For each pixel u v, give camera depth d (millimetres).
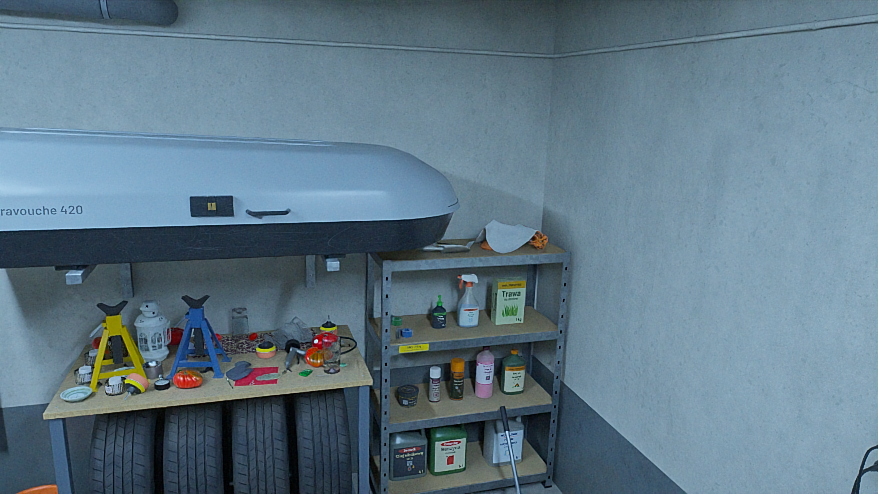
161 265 2623
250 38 2503
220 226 1866
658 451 2286
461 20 2758
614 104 2465
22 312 2506
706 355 2023
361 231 2013
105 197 1751
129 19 2290
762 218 1781
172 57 2453
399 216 2013
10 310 2492
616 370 2529
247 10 2494
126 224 1773
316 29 2587
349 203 1959
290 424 2861
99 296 2578
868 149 1470
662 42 2139
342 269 2863
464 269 3047
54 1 2170
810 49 1608
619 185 2455
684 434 2143
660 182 2211
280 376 2361
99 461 2165
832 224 1569
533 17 2853
